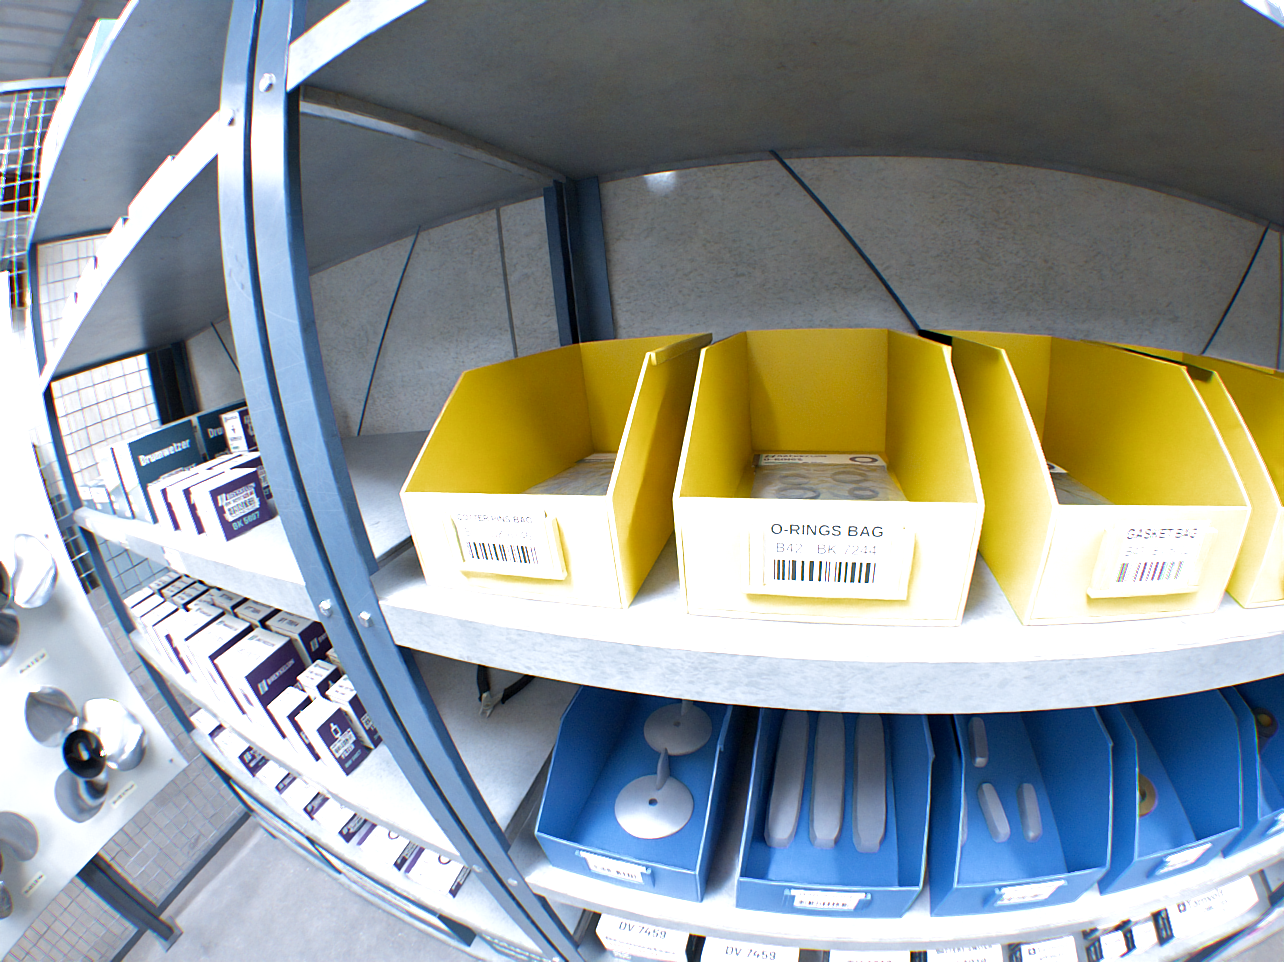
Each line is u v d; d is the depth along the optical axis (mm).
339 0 357
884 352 403
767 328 591
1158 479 214
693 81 304
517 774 535
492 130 352
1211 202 315
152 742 782
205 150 182
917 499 296
